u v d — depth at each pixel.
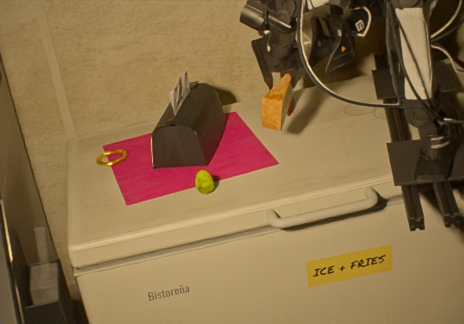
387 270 2.028
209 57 2.461
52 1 2.319
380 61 2.469
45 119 2.452
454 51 2.585
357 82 2.424
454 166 1.839
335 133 2.156
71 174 2.179
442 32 2.553
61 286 1.956
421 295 2.077
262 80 2.518
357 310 2.061
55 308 1.882
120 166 2.174
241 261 1.949
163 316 1.974
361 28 2.093
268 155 2.101
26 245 2.101
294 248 1.959
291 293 2.008
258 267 1.963
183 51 2.441
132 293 1.935
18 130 2.386
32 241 2.208
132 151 2.242
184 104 2.147
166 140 2.087
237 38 2.453
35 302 2.020
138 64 2.434
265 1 1.883
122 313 1.952
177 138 2.079
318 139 2.141
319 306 2.037
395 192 1.940
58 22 2.345
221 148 2.177
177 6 2.385
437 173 1.803
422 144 1.860
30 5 2.313
